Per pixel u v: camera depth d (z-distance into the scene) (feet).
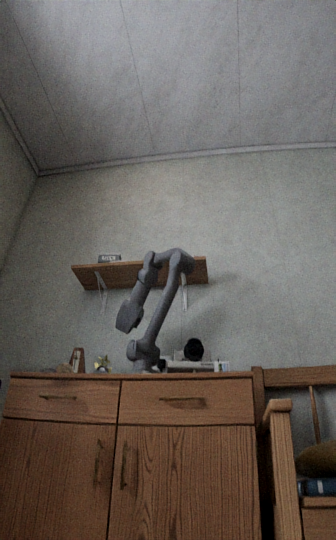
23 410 3.508
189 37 5.622
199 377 3.420
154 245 6.359
